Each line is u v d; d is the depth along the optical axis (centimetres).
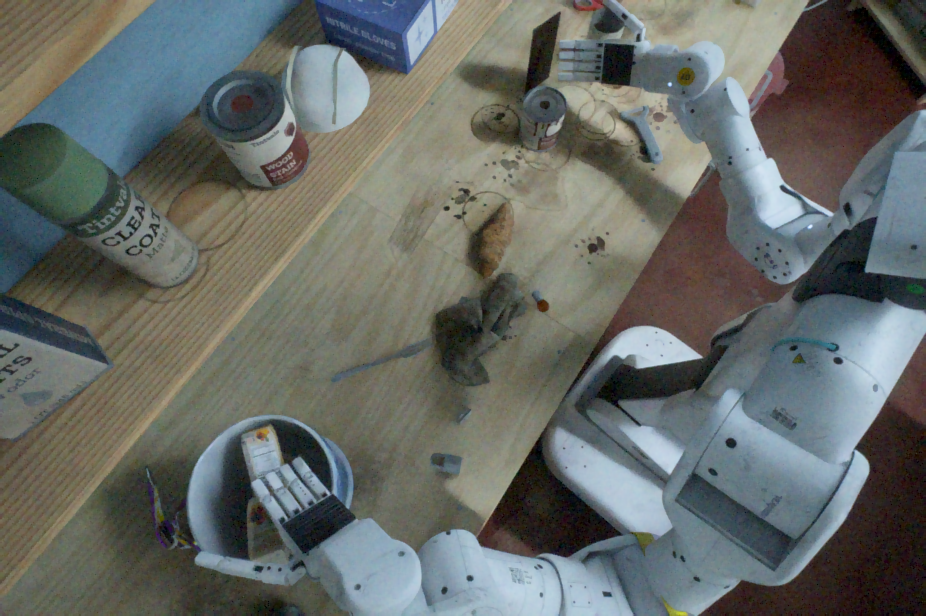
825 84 223.4
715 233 201.4
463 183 110.0
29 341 45.1
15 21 28.9
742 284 194.3
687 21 123.2
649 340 149.2
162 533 83.6
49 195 40.5
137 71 57.8
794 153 212.4
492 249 100.5
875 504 168.4
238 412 95.2
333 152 63.5
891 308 50.0
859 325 49.8
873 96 220.8
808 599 160.0
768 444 50.2
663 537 65.7
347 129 64.6
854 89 222.2
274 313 101.4
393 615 50.8
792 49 230.0
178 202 61.7
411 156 112.6
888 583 160.9
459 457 90.4
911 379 181.3
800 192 206.5
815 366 49.3
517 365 96.9
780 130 216.3
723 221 203.1
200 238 60.1
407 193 109.6
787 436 50.1
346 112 63.7
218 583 86.0
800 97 221.5
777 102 220.9
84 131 56.4
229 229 60.4
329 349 98.8
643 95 116.4
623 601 64.9
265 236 59.9
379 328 99.9
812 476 48.0
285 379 97.0
